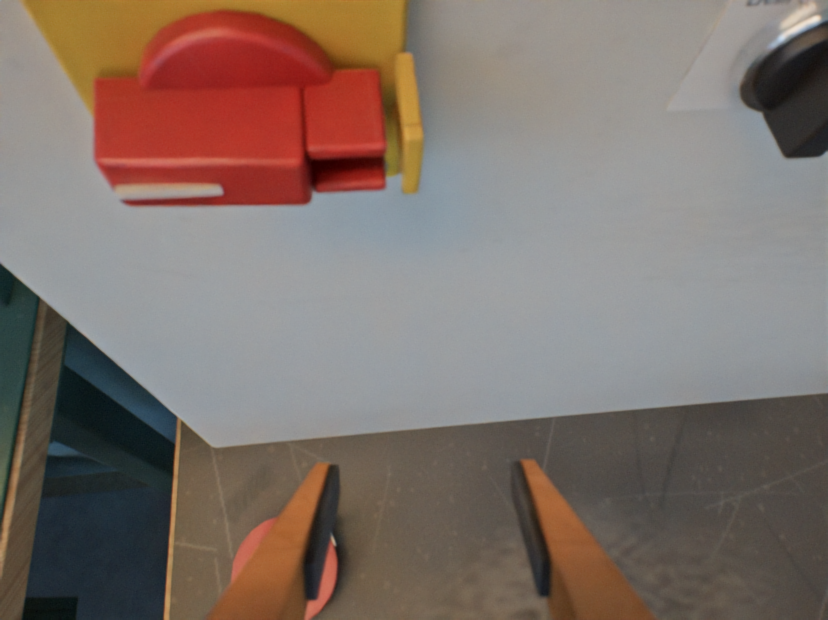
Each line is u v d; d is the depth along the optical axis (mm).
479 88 137
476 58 130
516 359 312
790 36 126
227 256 191
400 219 182
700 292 258
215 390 306
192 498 401
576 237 204
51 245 176
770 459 436
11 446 361
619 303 259
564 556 100
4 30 112
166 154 107
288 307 229
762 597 397
